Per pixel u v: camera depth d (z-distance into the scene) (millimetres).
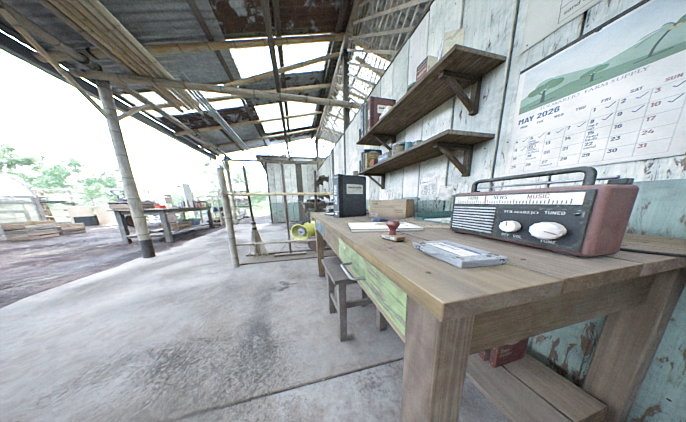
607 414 400
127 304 1123
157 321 953
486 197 345
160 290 1299
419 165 1036
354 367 666
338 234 490
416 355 226
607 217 217
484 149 676
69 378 645
